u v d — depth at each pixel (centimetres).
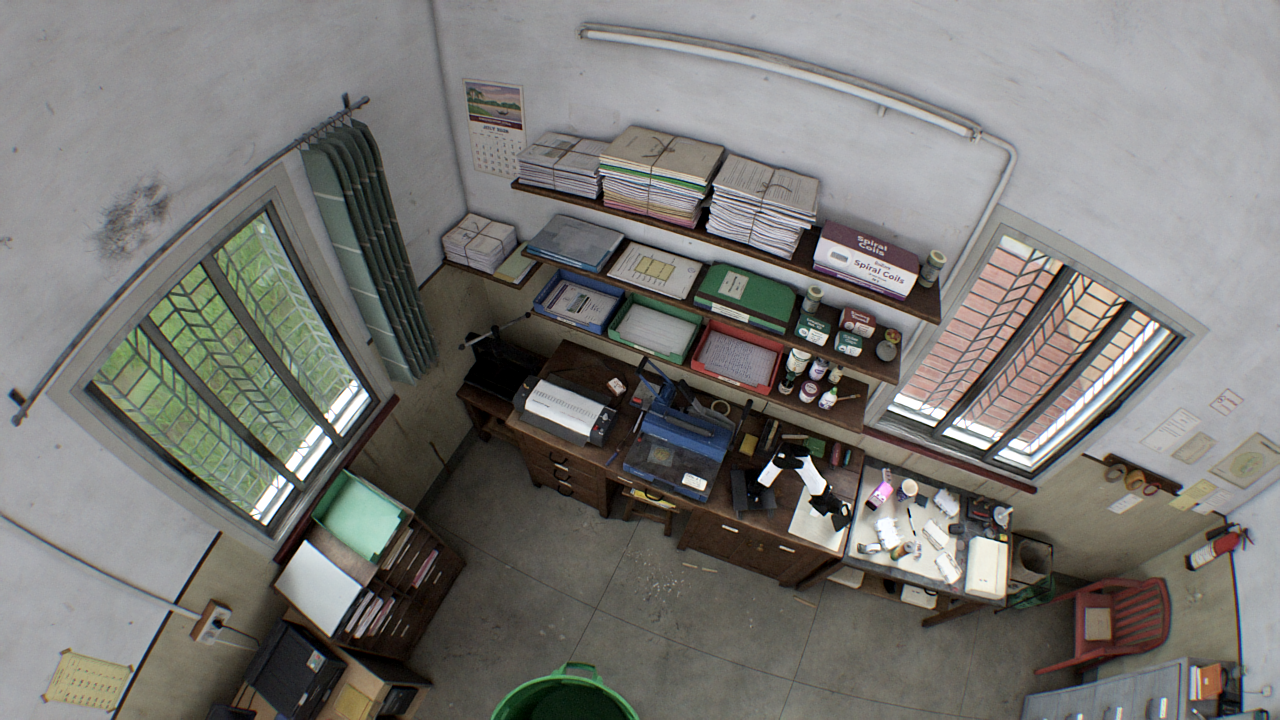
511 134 180.1
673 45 123.6
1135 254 98.0
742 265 181.5
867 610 241.8
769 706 208.2
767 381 192.9
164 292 92.8
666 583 256.5
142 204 78.3
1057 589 231.9
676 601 249.6
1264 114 42.2
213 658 122.2
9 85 30.5
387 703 168.5
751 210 135.1
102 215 67.4
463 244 206.2
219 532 127.3
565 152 158.7
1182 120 64.2
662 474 207.7
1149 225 89.5
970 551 189.0
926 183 126.1
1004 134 102.7
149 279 86.9
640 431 221.2
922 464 215.4
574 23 135.9
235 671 134.2
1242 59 39.7
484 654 223.4
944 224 132.0
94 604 70.9
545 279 237.0
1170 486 136.1
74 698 53.0
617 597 250.4
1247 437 95.1
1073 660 168.6
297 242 136.8
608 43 137.5
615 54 139.6
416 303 192.7
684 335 207.4
